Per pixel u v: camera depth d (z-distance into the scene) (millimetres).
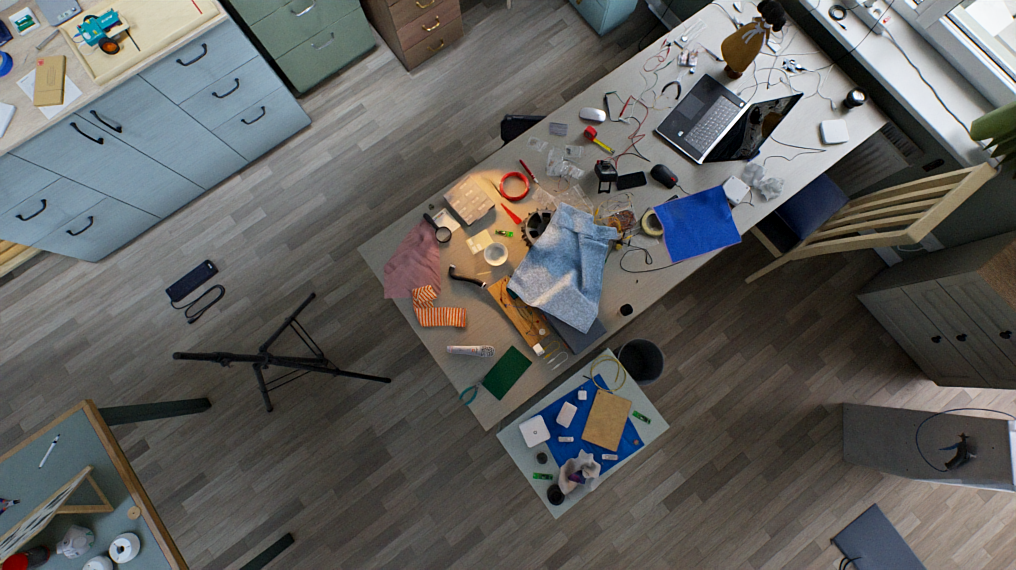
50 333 2543
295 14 2260
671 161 1915
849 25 1927
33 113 1798
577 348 1719
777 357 2510
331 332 2540
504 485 2394
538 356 1772
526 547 2340
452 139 2746
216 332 2542
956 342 2152
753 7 2047
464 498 2383
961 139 1833
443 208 1881
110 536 1669
